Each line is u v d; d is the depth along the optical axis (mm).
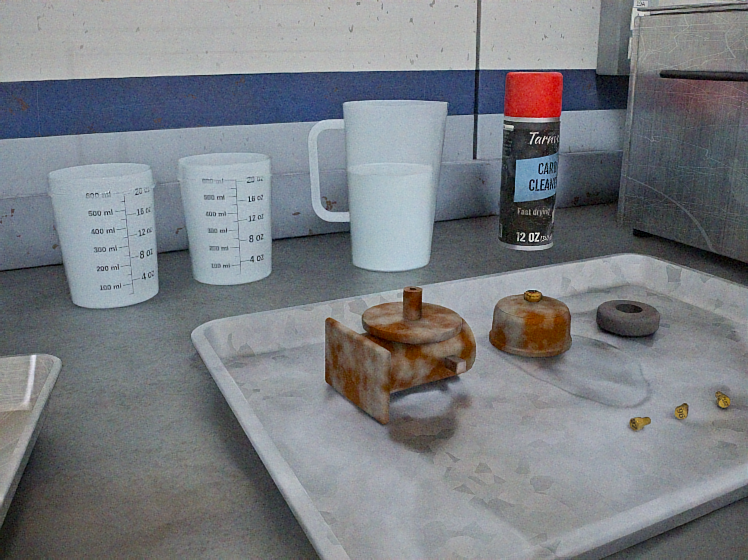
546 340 509
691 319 582
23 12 704
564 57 986
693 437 401
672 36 754
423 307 473
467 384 472
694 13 723
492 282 612
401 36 879
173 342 555
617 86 1038
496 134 976
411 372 439
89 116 759
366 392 426
